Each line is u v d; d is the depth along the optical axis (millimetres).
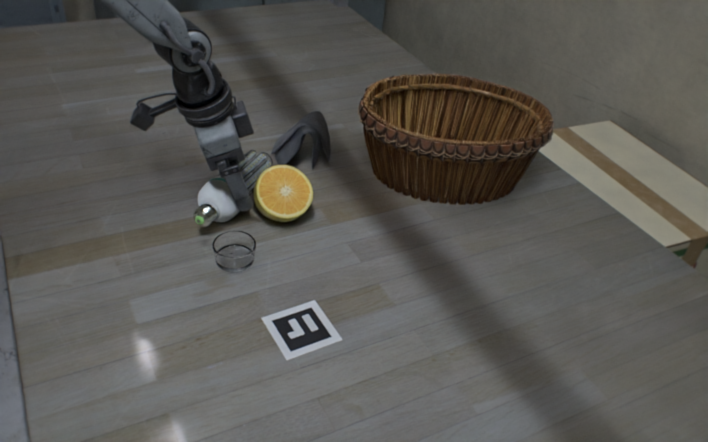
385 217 933
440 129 1084
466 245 897
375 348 734
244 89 1218
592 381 721
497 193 979
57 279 780
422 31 2138
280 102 1188
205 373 687
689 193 1246
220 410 652
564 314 803
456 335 760
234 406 657
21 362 679
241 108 821
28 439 599
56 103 1118
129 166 983
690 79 1315
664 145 1404
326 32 1477
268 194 872
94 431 621
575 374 727
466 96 1058
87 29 1380
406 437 644
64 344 702
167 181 960
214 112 776
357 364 713
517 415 677
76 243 834
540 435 659
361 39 1460
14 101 1111
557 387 711
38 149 1000
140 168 981
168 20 679
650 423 682
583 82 1569
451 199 965
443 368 719
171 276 800
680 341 782
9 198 897
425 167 916
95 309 746
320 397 674
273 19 1514
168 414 643
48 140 1022
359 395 680
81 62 1252
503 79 1829
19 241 828
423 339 751
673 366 749
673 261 906
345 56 1378
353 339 742
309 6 1603
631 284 859
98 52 1294
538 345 758
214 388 672
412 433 649
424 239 900
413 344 743
